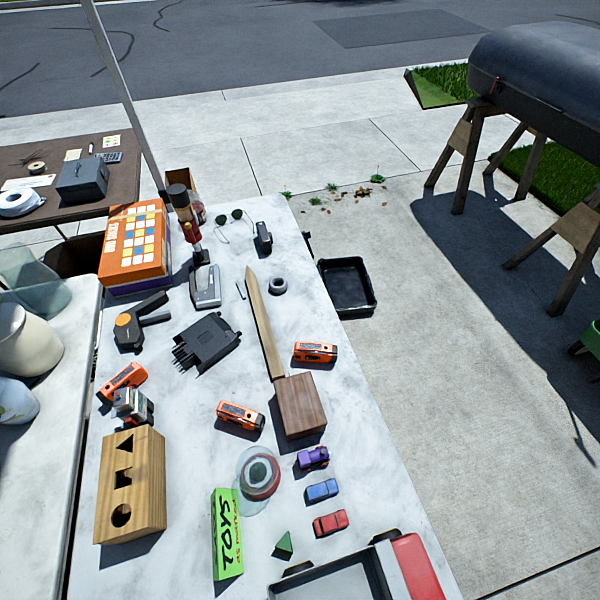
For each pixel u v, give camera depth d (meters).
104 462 0.677
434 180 2.696
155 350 0.967
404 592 0.520
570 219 1.641
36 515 0.713
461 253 2.242
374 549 0.561
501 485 1.364
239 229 1.312
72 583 0.640
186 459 0.776
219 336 0.946
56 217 1.444
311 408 0.772
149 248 1.090
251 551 0.664
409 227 2.429
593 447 1.448
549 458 1.424
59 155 1.790
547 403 1.576
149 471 0.673
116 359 0.951
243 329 1.007
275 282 1.106
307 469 0.737
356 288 2.057
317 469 0.756
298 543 0.671
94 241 2.136
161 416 0.843
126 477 0.748
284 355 0.946
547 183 2.650
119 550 0.671
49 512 0.716
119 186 1.579
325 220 2.505
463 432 1.501
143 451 0.689
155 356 0.954
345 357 0.937
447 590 0.620
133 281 1.059
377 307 1.966
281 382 0.815
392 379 1.672
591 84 1.469
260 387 0.886
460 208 2.483
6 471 0.770
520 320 1.882
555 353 1.744
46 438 0.815
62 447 0.801
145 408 0.800
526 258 2.197
